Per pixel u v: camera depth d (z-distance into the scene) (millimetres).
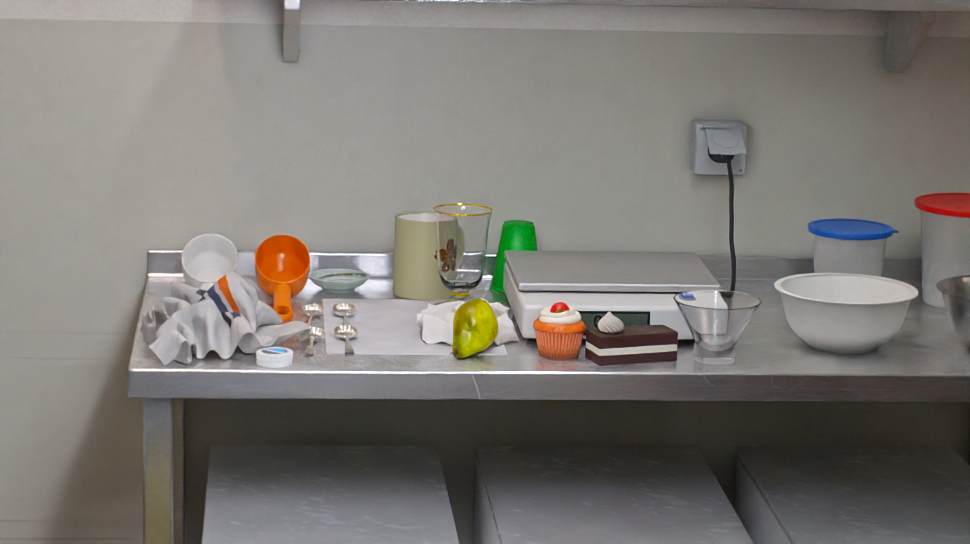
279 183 4155
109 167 4122
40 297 4152
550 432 4282
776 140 4223
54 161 4112
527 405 4269
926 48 4217
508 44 4147
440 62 4142
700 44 4179
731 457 4322
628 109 4188
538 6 4140
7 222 4123
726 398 3653
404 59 4135
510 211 4202
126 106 4106
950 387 3683
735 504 4229
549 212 4208
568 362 3677
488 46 4145
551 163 4193
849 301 3894
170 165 4131
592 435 4290
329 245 4183
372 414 4246
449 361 3661
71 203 4128
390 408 4247
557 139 4186
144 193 4136
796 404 4315
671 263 3999
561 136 4186
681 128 4203
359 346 3721
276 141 4141
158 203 4142
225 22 4095
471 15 4132
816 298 3889
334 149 4153
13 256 4135
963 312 3780
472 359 3677
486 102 4162
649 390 3639
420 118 4157
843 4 3945
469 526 4300
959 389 3685
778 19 4183
